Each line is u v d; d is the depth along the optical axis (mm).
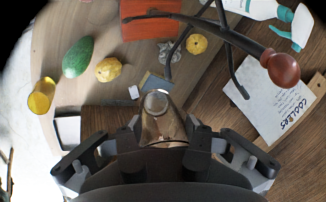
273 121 282
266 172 62
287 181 272
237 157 86
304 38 91
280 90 255
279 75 57
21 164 985
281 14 97
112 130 354
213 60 450
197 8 248
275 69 57
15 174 964
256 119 321
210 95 481
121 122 390
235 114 407
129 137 77
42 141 1062
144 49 311
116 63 270
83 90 315
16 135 711
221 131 101
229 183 53
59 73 228
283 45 232
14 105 523
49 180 1659
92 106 369
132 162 52
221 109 449
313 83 176
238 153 85
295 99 225
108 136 97
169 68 145
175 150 77
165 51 331
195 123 117
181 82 476
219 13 69
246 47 74
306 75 202
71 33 169
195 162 53
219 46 393
